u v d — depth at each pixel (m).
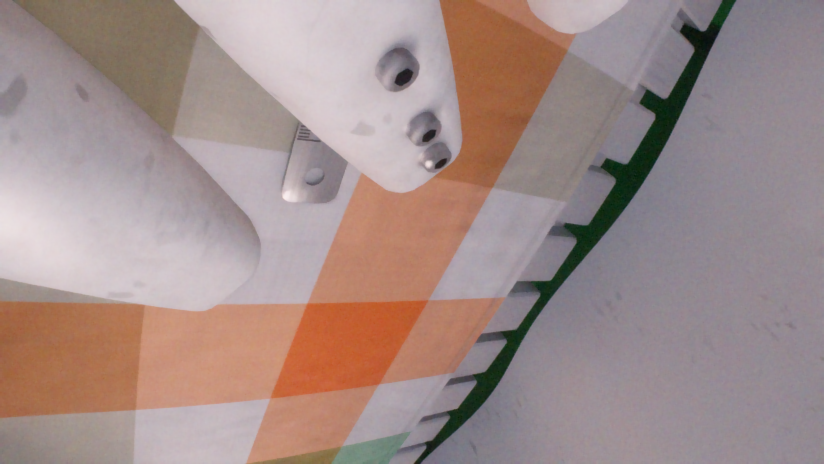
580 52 0.156
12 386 0.126
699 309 0.204
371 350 0.207
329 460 0.260
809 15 0.157
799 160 0.167
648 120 0.203
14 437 0.138
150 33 0.092
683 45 0.182
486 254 0.203
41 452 0.149
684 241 0.215
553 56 0.151
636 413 0.215
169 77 0.100
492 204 0.184
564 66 0.157
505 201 0.187
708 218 0.206
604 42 0.158
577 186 0.207
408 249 0.177
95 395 0.146
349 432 0.248
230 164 0.122
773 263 0.180
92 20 0.084
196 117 0.109
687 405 0.196
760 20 0.173
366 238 0.163
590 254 0.251
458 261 0.197
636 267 0.231
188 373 0.162
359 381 0.219
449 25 0.127
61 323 0.123
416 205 0.165
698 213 0.210
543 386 0.268
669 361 0.208
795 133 0.167
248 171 0.126
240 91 0.111
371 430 0.259
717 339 0.194
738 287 0.192
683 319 0.208
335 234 0.155
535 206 0.199
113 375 0.145
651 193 0.231
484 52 0.138
